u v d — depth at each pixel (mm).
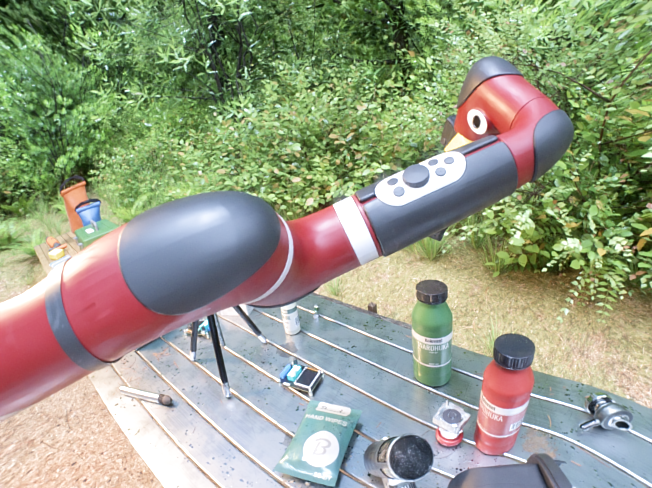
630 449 466
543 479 316
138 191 4701
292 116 3044
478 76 472
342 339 810
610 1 1875
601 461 450
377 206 397
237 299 290
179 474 515
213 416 642
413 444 365
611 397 532
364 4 4297
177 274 254
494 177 389
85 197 2208
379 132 2664
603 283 1379
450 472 475
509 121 440
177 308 260
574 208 1727
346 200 425
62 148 6428
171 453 559
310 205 2790
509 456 475
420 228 403
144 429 613
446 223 412
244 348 825
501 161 386
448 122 590
